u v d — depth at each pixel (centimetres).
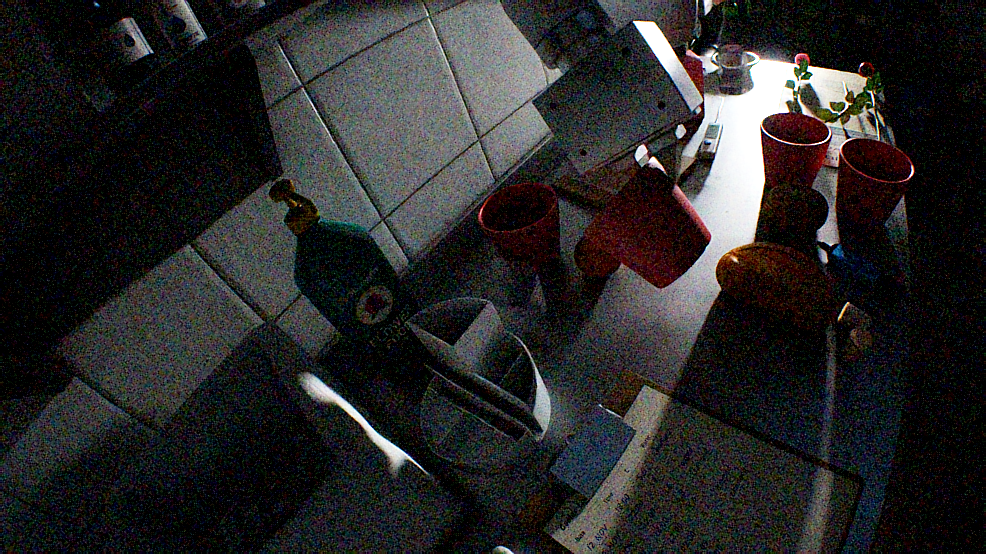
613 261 45.1
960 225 96.7
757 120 61.2
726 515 24.2
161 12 17.9
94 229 24.7
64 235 22.5
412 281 54.0
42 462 21.7
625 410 34.8
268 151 30.7
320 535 18.9
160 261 30.5
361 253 37.2
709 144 57.7
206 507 31.9
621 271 48.0
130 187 26.6
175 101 23.6
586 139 33.7
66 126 13.5
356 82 40.9
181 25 19.3
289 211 33.3
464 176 57.5
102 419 27.4
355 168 44.4
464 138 55.3
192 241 32.6
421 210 53.6
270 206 38.0
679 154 31.8
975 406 58.5
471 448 37.1
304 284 34.9
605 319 43.7
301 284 35.1
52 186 11.2
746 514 23.5
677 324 39.7
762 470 25.5
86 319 25.4
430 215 55.0
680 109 26.8
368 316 39.6
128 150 25.6
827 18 120.2
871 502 19.0
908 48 88.7
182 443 29.3
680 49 60.2
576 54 30.0
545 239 47.7
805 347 31.4
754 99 66.8
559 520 29.2
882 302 30.0
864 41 110.1
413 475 25.2
